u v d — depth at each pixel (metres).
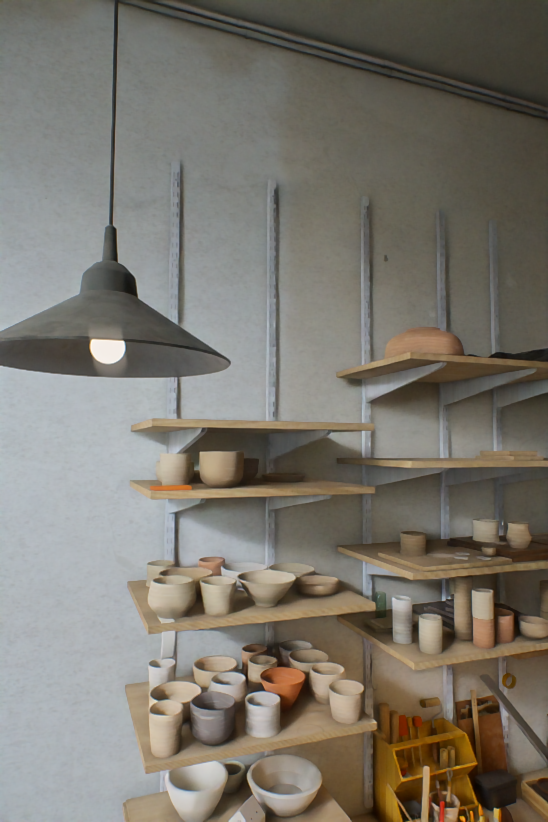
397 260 2.012
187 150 1.762
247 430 1.481
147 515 1.650
